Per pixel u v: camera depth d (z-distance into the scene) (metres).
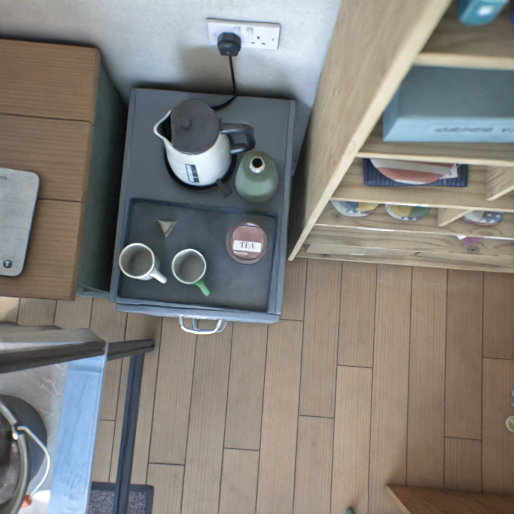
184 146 1.176
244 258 1.282
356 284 2.078
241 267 1.365
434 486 1.995
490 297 2.077
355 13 0.809
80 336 1.169
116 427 2.008
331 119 1.001
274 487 1.989
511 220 1.378
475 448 2.012
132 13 1.130
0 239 1.162
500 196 1.098
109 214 1.454
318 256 1.989
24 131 1.209
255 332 2.054
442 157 0.818
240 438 2.007
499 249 1.674
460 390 2.036
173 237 1.372
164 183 1.392
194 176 1.300
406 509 1.727
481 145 0.820
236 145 1.336
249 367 2.038
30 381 1.303
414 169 1.064
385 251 1.876
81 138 1.208
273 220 1.380
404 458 2.005
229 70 1.339
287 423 2.015
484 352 2.053
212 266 1.364
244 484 1.989
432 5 0.446
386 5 0.589
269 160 1.245
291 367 2.039
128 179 1.393
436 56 0.531
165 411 2.016
